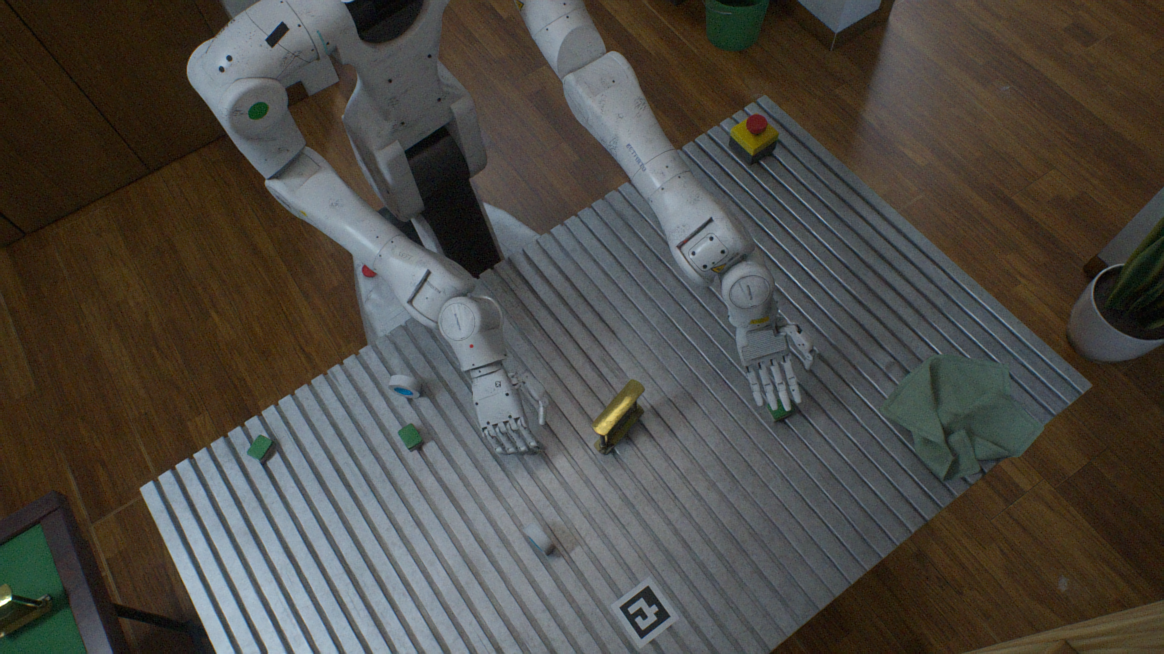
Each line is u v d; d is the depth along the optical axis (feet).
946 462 4.417
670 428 4.660
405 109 4.383
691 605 4.218
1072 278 7.874
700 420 4.665
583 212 5.351
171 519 4.580
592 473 4.560
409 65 4.139
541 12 4.019
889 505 4.393
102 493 7.439
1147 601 6.555
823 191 5.321
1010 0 9.526
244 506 4.586
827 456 4.531
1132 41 9.148
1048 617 6.540
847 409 4.667
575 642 4.206
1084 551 6.749
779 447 4.609
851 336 4.850
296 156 4.422
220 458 4.722
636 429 4.662
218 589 4.388
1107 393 7.342
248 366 7.936
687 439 4.618
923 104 8.918
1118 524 6.831
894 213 5.216
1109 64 9.020
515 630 4.248
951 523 6.906
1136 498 6.918
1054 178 8.396
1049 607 6.572
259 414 7.702
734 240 3.782
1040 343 4.763
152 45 7.959
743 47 9.364
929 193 8.398
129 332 8.179
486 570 4.354
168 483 4.671
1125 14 9.330
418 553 4.415
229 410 7.738
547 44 4.085
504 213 7.080
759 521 4.391
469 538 4.436
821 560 4.284
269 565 4.464
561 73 4.152
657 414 4.730
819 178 5.391
